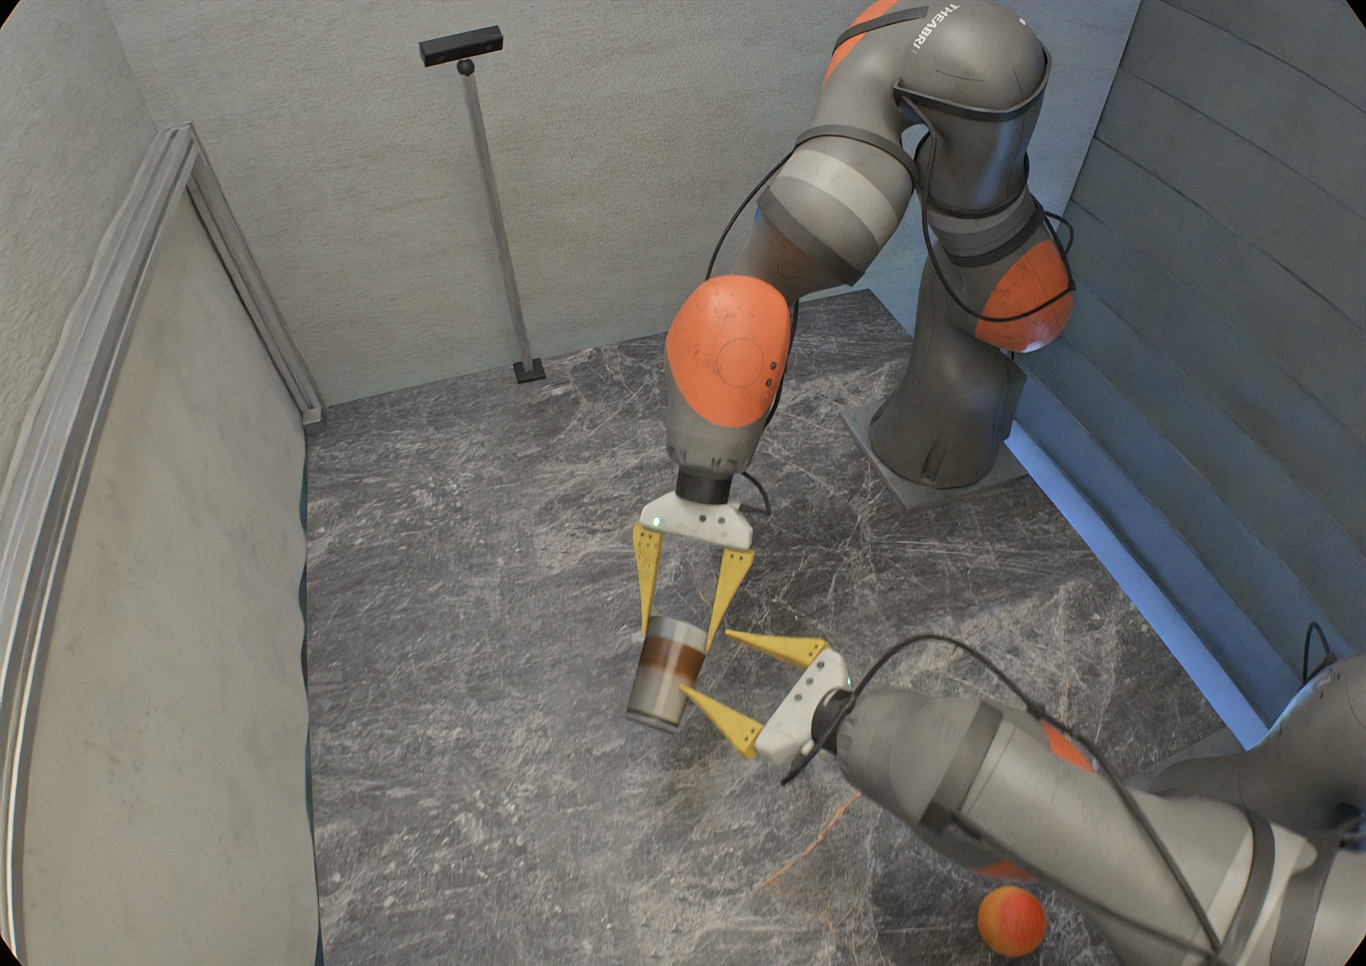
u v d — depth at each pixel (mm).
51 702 489
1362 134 1048
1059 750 499
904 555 1183
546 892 854
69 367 585
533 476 1300
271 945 697
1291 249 1275
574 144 1285
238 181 1122
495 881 861
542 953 808
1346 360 1220
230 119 1047
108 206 814
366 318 1401
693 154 1378
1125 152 1599
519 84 1172
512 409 1416
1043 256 910
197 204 1018
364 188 1211
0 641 403
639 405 1423
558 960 803
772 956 806
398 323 1434
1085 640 1075
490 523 1230
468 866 872
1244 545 1553
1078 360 1934
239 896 661
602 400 1432
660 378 1476
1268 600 1520
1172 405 1669
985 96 655
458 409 1417
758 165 1443
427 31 1061
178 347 892
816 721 636
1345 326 1202
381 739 980
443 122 1176
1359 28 952
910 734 520
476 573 1163
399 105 1130
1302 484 1382
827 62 1320
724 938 820
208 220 1042
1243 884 361
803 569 1165
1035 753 458
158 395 794
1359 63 993
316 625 1098
